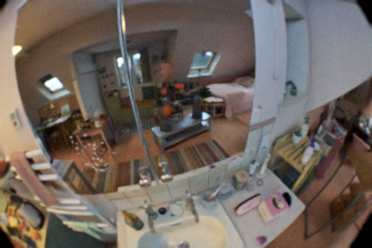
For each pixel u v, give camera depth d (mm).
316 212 700
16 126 227
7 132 206
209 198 573
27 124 268
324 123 1153
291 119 752
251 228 427
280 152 697
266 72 503
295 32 588
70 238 441
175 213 572
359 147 598
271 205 434
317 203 799
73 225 478
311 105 707
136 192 560
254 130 620
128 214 449
